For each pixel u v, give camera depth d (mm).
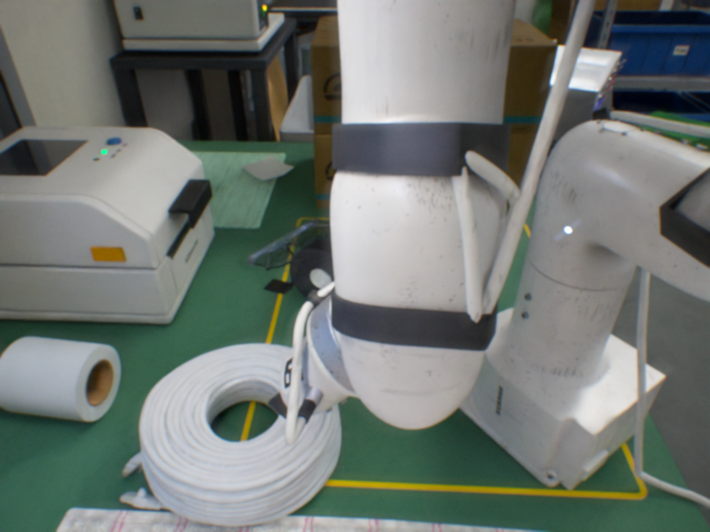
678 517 417
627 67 2445
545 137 212
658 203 302
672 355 1673
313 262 602
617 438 443
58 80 885
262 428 489
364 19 211
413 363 250
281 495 390
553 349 419
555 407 414
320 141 770
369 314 231
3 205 514
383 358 252
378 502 428
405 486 439
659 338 1738
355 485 440
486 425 483
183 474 381
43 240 537
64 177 547
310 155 1015
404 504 427
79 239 534
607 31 2303
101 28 1018
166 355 568
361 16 211
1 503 428
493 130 207
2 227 530
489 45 213
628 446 471
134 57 1052
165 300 580
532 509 423
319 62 710
